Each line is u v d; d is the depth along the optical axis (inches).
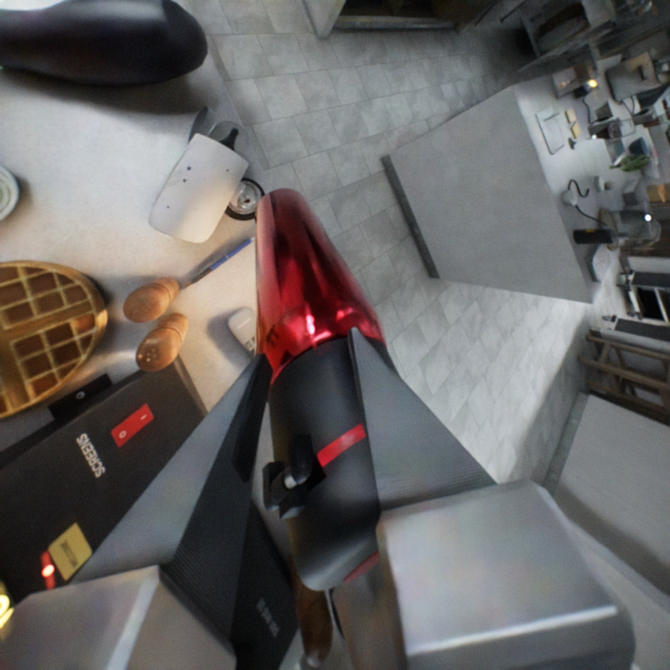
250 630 12.08
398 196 70.78
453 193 54.78
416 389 64.53
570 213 41.68
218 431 2.33
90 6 10.37
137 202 13.64
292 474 2.36
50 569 8.88
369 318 4.19
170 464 2.13
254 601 12.45
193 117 15.67
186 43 12.13
